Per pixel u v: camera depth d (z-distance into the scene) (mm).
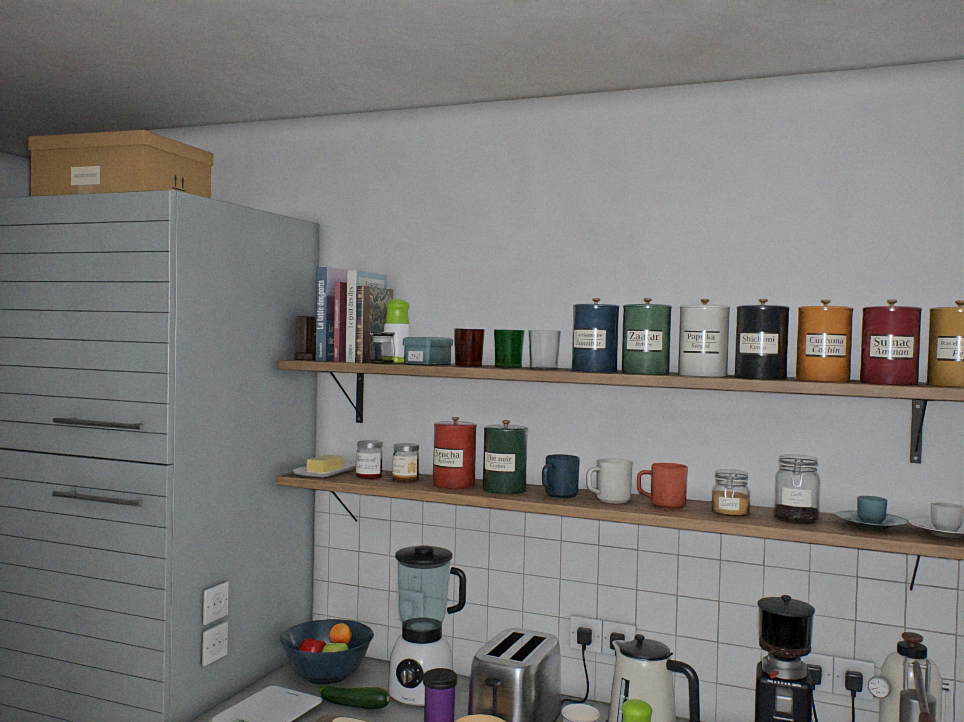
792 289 1960
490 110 2229
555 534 2180
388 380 2361
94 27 1752
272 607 2281
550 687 1976
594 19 1632
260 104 2315
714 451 2034
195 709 2011
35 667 2058
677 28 1670
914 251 1865
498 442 2059
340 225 2408
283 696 2094
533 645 2062
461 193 2266
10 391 2070
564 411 2172
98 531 1975
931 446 1861
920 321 1734
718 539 2027
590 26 1669
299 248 2338
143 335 1912
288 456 2324
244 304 2124
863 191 1900
